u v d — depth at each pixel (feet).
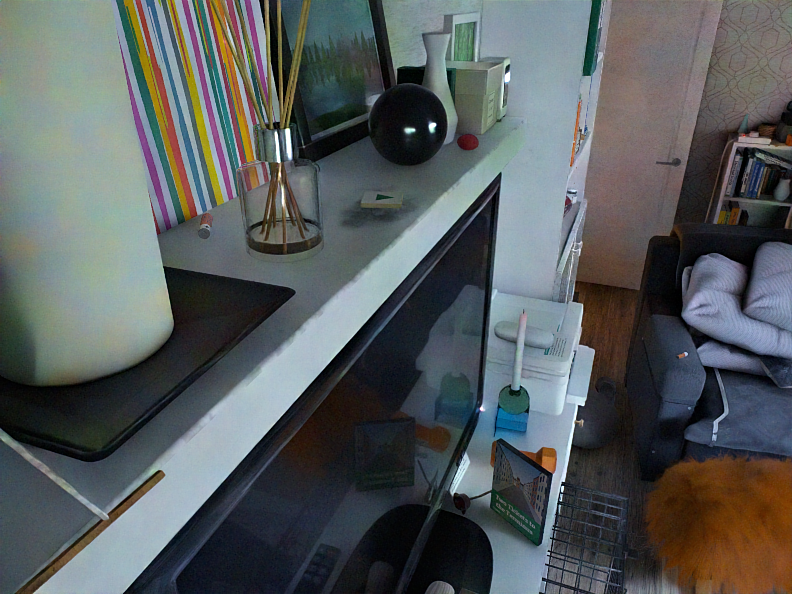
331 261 1.629
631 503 7.885
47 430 0.950
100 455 0.871
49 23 0.852
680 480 6.639
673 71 11.417
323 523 2.164
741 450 7.575
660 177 12.305
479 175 2.617
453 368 3.748
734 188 11.741
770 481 6.319
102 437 0.939
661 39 11.267
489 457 4.778
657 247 8.963
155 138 1.750
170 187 1.816
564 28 5.108
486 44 5.392
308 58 2.565
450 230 3.049
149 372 1.117
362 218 1.939
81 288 1.008
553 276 6.108
